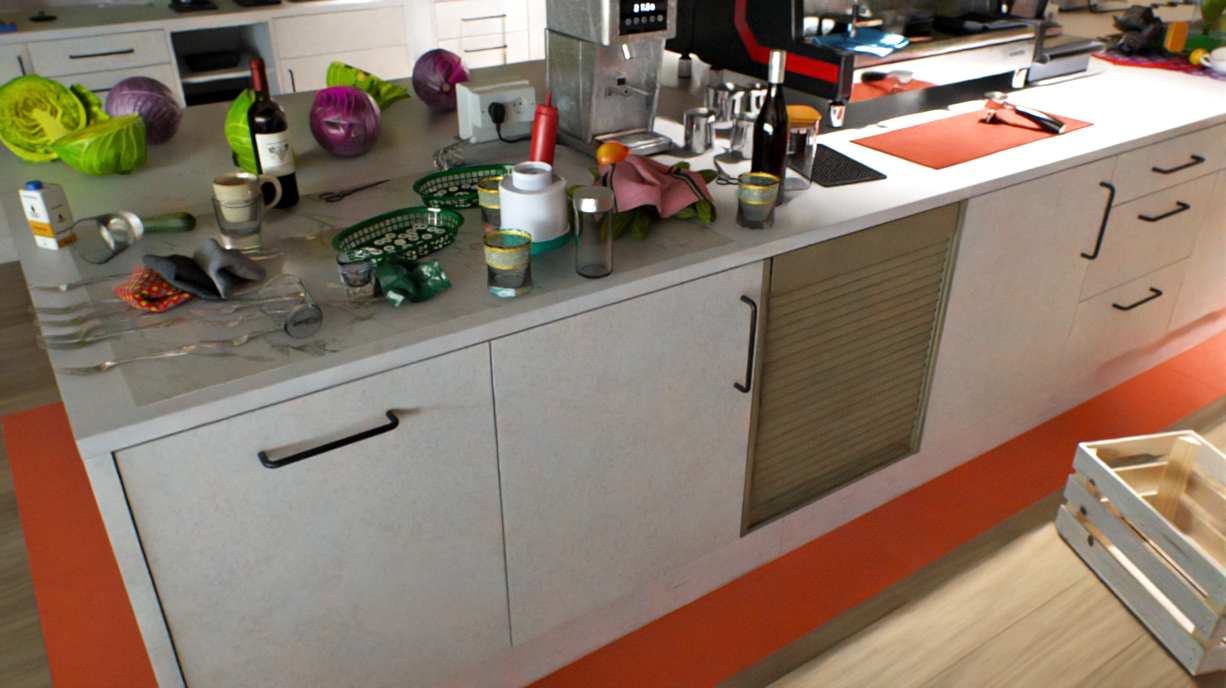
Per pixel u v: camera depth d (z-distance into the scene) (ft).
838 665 6.762
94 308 5.121
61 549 7.809
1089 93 9.333
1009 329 8.171
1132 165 8.208
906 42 8.290
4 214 12.494
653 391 5.955
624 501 6.232
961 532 8.039
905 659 6.813
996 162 7.408
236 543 4.699
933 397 7.919
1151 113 8.691
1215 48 11.133
